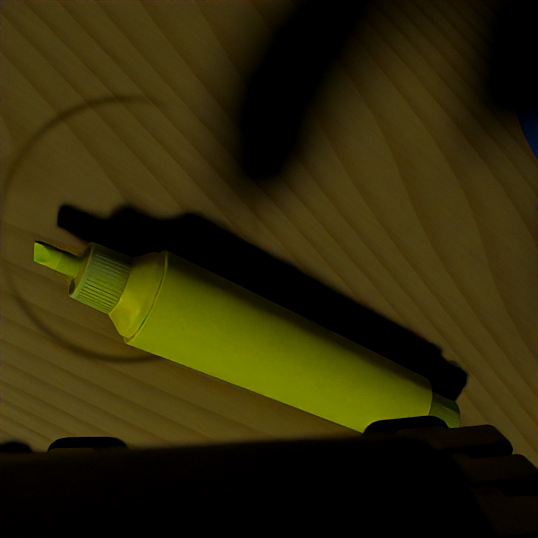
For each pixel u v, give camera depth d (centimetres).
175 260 18.8
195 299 18.7
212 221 20.3
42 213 19.2
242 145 20.0
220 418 21.7
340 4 19.7
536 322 23.5
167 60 19.0
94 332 20.3
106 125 19.1
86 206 19.5
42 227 19.3
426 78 20.8
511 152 21.9
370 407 20.8
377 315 22.1
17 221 19.1
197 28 19.0
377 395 20.8
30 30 18.1
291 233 20.9
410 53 20.5
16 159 18.8
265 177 20.4
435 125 21.1
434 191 21.6
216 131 19.8
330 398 20.5
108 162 19.3
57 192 19.2
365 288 21.8
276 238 20.8
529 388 24.0
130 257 18.8
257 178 20.3
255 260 20.8
